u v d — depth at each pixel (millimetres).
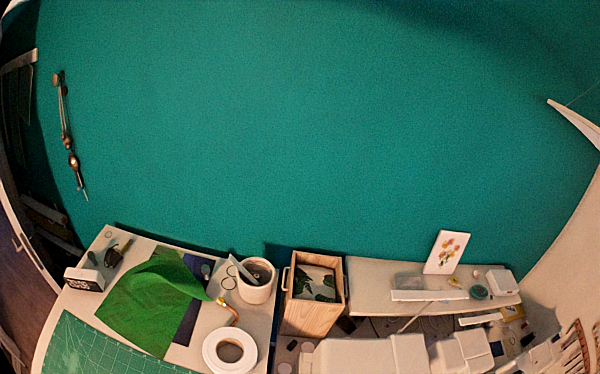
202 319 660
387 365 537
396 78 570
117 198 819
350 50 539
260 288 686
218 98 612
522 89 535
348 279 826
